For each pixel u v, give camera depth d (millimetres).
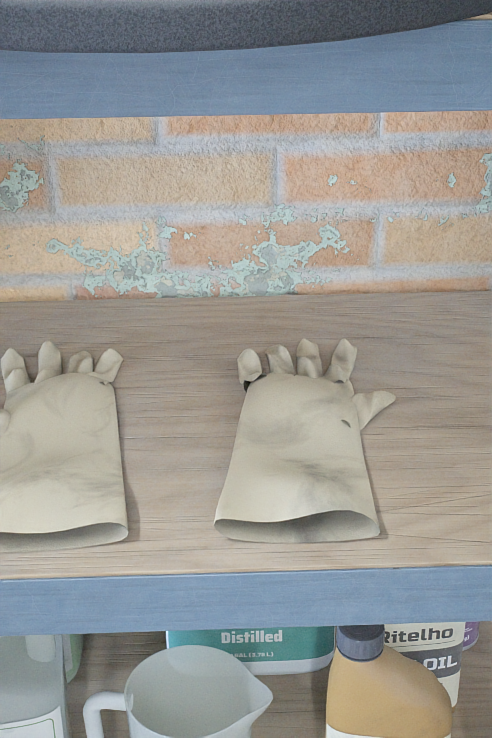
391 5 549
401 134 1089
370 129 1085
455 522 810
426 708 941
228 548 786
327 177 1104
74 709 1169
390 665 942
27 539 795
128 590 768
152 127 1076
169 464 878
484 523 809
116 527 798
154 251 1137
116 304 1128
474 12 586
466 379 991
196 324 1088
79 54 596
